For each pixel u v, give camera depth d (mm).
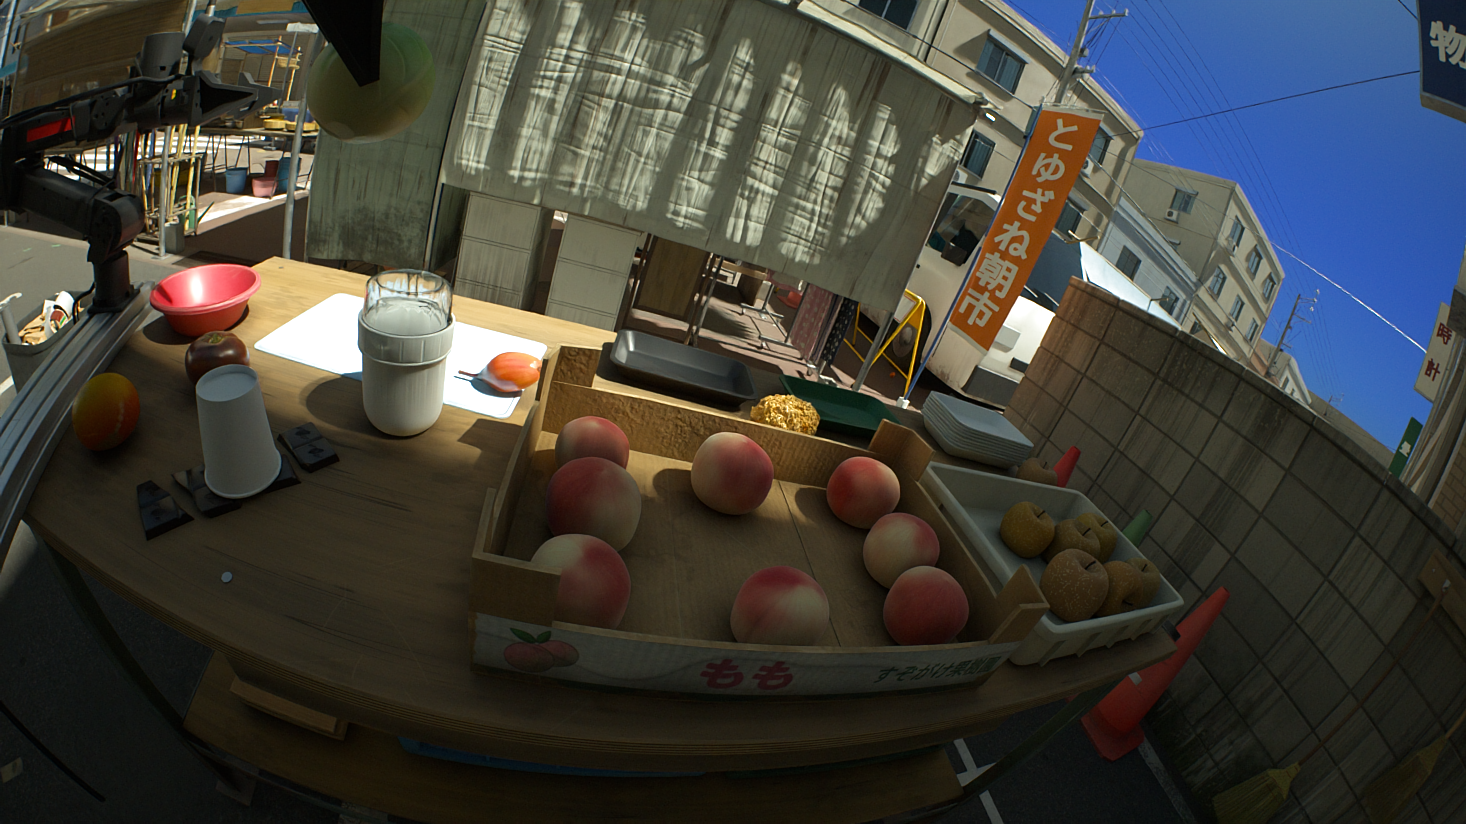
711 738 291
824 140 2209
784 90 2054
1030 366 2594
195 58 211
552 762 373
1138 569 592
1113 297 2077
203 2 1902
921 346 4330
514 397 563
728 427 558
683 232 2323
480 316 722
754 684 309
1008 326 3612
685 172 2172
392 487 366
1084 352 2237
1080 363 2253
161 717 265
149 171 1518
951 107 2211
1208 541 1402
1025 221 2353
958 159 2369
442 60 1753
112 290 247
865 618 434
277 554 251
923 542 458
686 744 283
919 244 2585
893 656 323
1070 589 507
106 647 190
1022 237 2358
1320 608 842
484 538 232
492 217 2185
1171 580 1522
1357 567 735
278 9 2495
